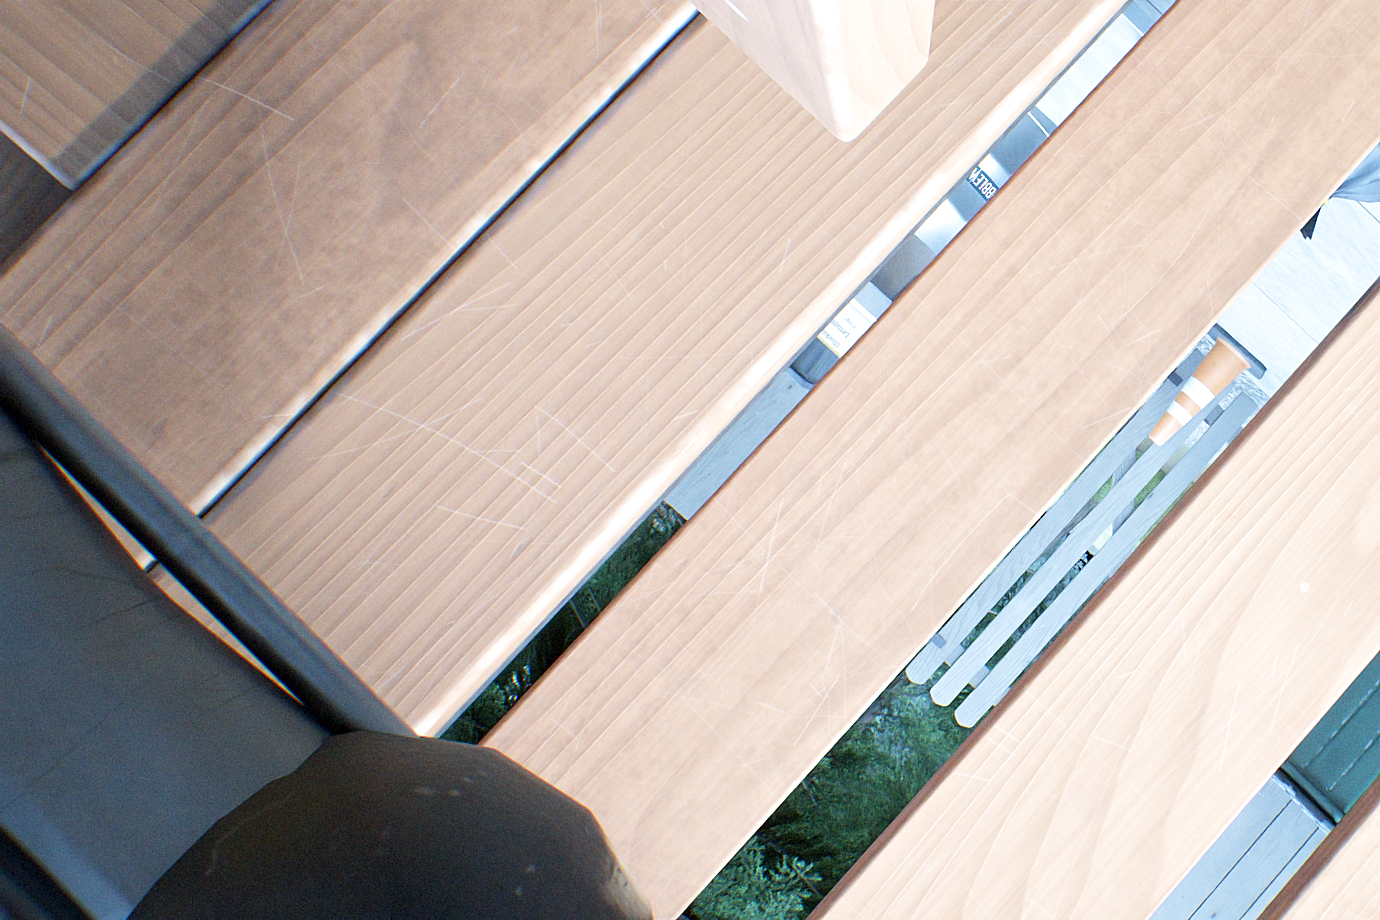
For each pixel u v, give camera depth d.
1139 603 0.643
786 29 0.403
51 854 0.061
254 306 0.556
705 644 0.618
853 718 0.626
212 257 0.554
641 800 0.613
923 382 0.633
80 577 0.067
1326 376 0.657
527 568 0.567
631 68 0.577
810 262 0.583
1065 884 0.636
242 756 0.066
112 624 0.066
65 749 0.063
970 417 0.635
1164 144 0.649
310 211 0.559
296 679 0.071
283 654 0.071
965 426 0.635
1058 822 0.636
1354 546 0.657
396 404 0.562
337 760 0.067
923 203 0.593
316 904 0.062
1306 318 5.536
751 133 0.582
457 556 0.563
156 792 0.064
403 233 0.563
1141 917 0.640
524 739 0.608
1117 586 0.642
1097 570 7.125
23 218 0.588
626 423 0.573
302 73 0.560
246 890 0.062
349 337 0.560
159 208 0.552
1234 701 0.648
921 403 0.632
